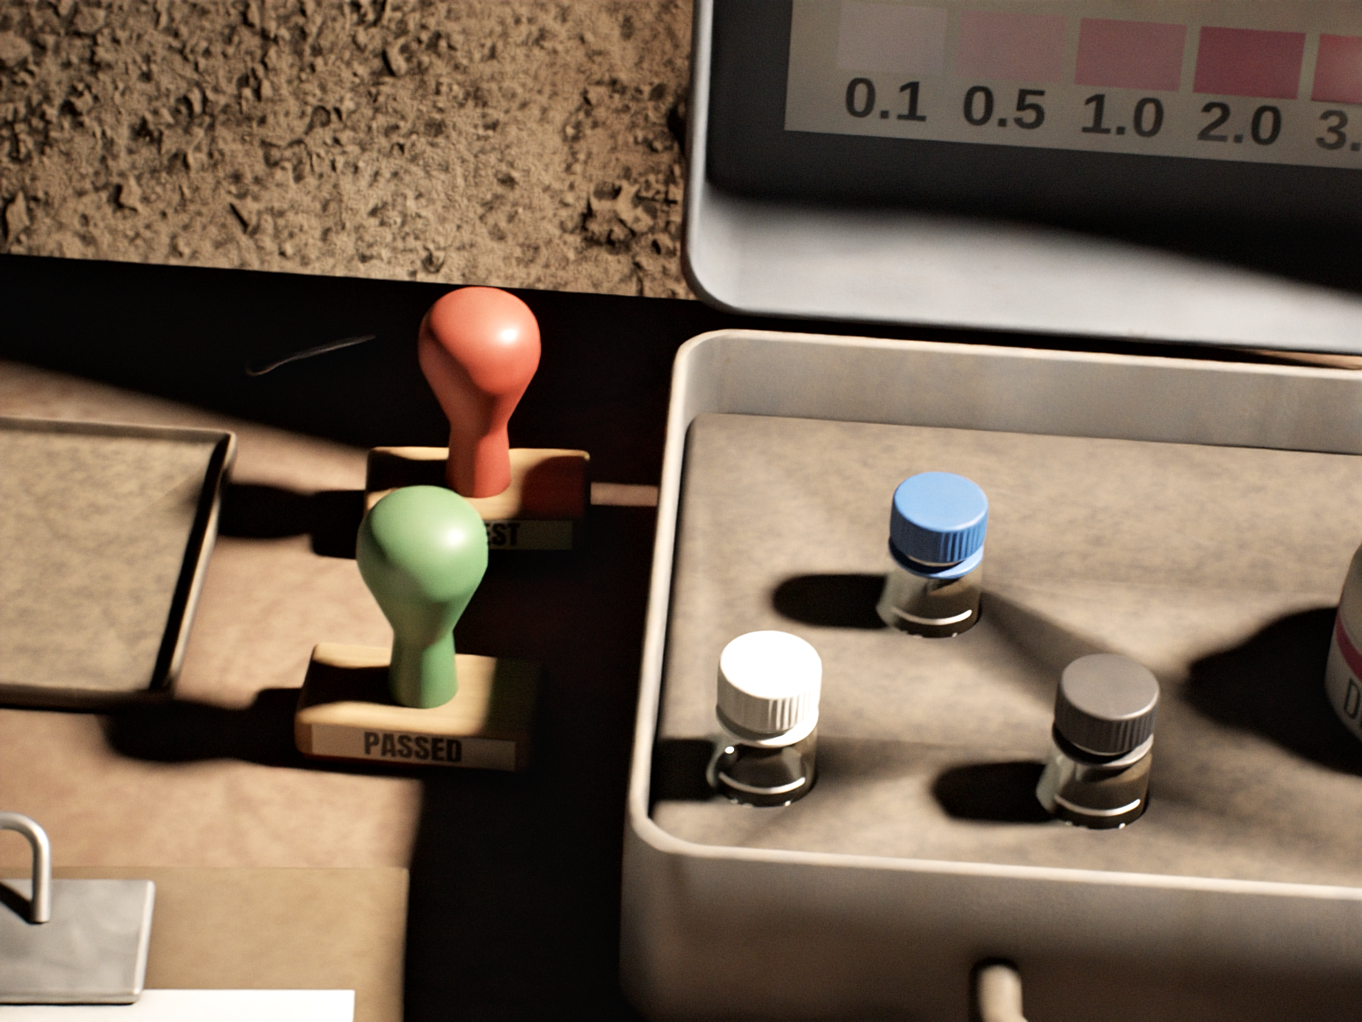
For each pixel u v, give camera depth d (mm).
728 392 958
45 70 1634
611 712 920
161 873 859
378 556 858
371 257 1633
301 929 847
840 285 962
